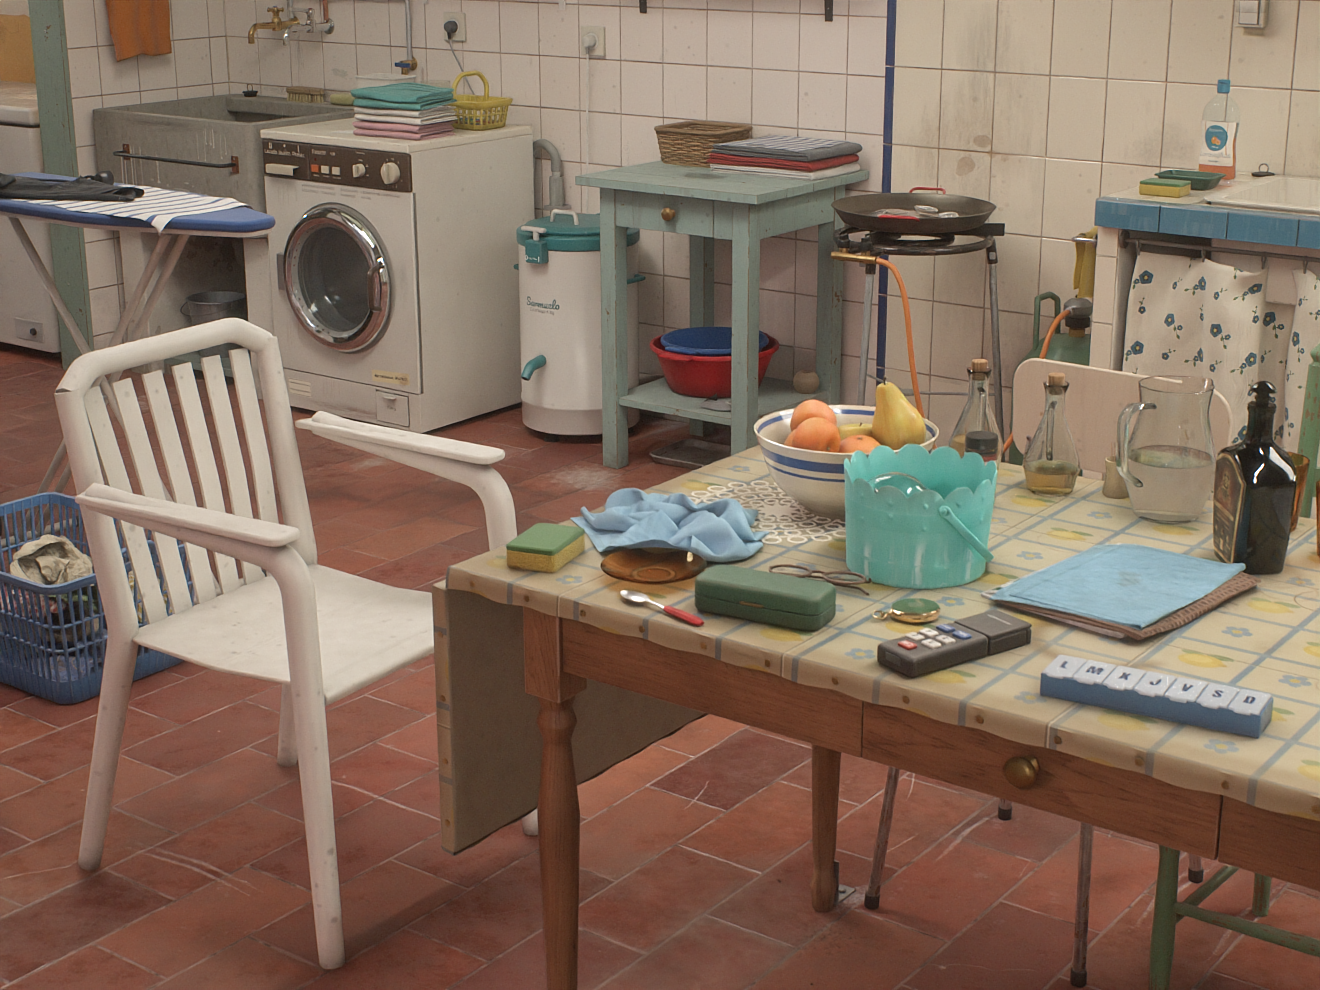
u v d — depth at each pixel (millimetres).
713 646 2165
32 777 3565
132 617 3073
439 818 3403
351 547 4792
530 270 5561
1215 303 4182
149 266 4266
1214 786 1841
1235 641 2143
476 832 2528
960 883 3176
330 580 3339
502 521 3173
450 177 5616
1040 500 2633
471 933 3028
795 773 3570
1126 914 3079
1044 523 2539
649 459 5516
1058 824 3373
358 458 5534
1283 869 1886
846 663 2086
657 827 3367
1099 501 2628
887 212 4926
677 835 3338
